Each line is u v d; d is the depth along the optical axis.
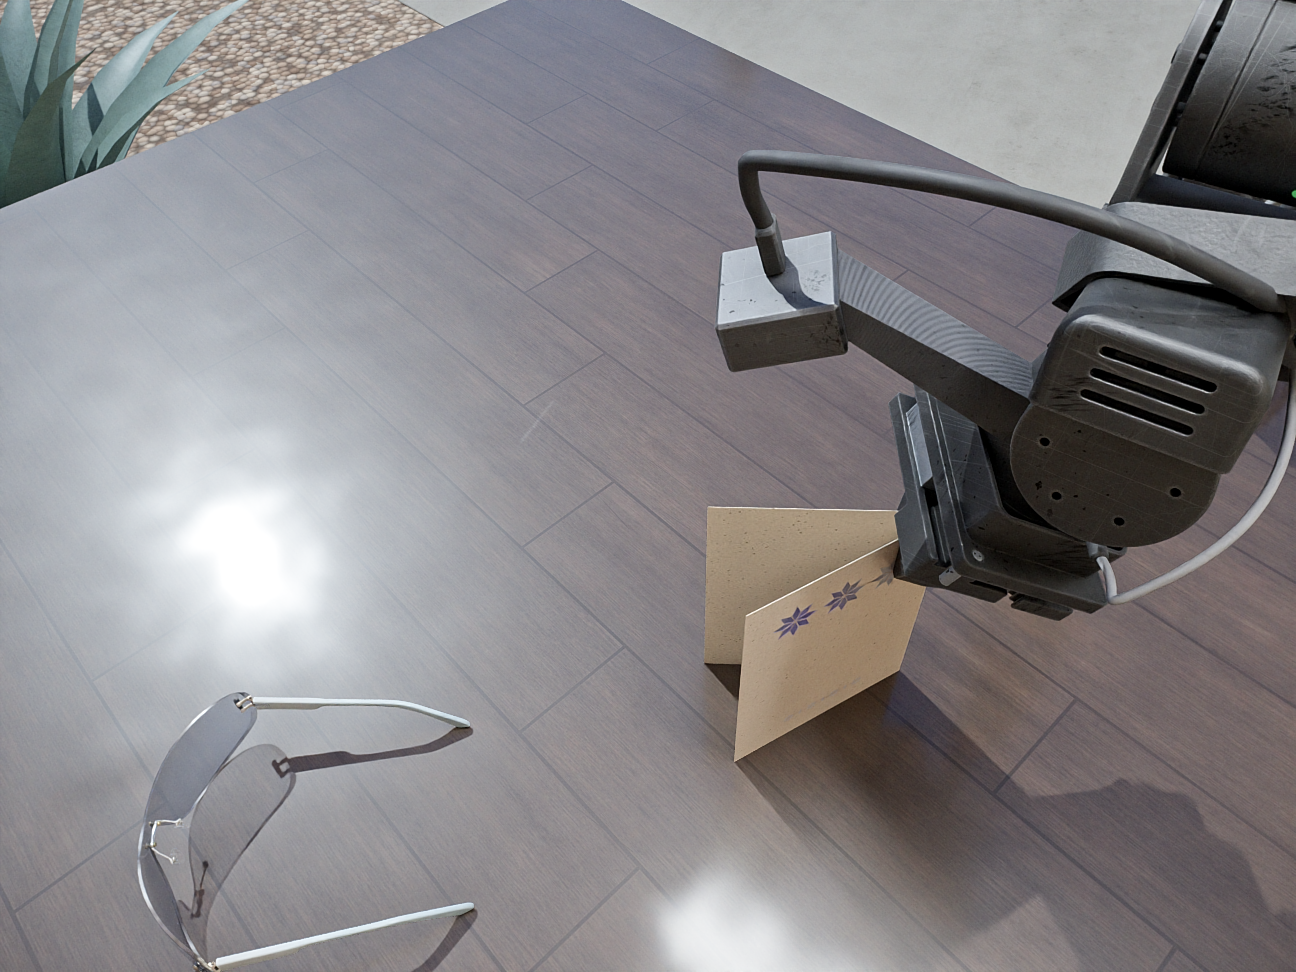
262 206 0.854
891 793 0.503
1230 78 0.281
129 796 0.515
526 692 0.546
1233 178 0.299
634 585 0.589
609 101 0.949
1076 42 2.404
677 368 0.709
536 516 0.625
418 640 0.570
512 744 0.526
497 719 0.536
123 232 0.835
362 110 0.951
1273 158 0.286
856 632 0.480
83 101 1.909
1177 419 0.271
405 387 0.705
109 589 0.600
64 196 0.871
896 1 2.575
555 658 0.559
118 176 0.889
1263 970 0.447
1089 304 0.279
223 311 0.765
